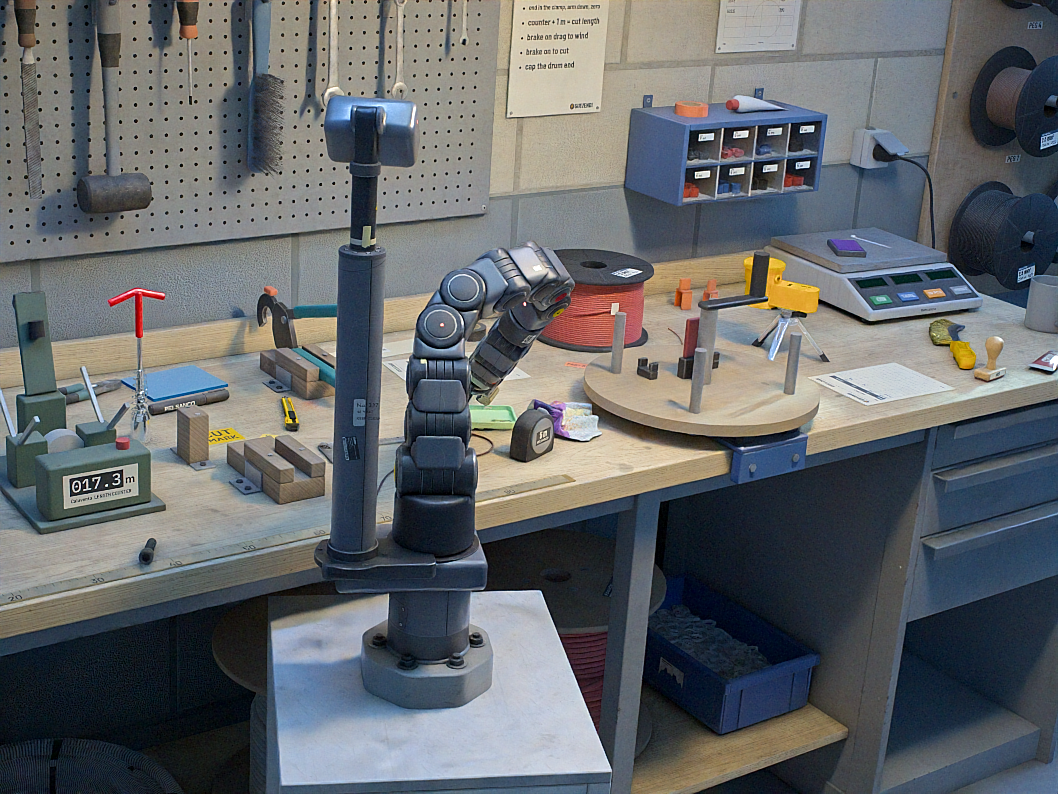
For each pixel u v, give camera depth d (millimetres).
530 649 2165
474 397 2694
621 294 2943
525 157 3054
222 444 2439
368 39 2771
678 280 3339
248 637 2722
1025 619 3451
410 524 1968
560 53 3016
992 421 2918
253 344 2825
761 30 3275
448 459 1958
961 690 3587
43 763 2649
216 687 3032
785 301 2935
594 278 2922
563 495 2380
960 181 3730
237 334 2801
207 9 2593
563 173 3115
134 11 2527
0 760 2672
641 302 2993
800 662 3143
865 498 3036
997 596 3504
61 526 2130
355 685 2051
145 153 2609
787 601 3251
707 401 2613
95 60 2516
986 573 3114
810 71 3395
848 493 3070
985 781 3384
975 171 3749
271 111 2633
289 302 2865
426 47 2840
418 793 1877
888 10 3466
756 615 3333
